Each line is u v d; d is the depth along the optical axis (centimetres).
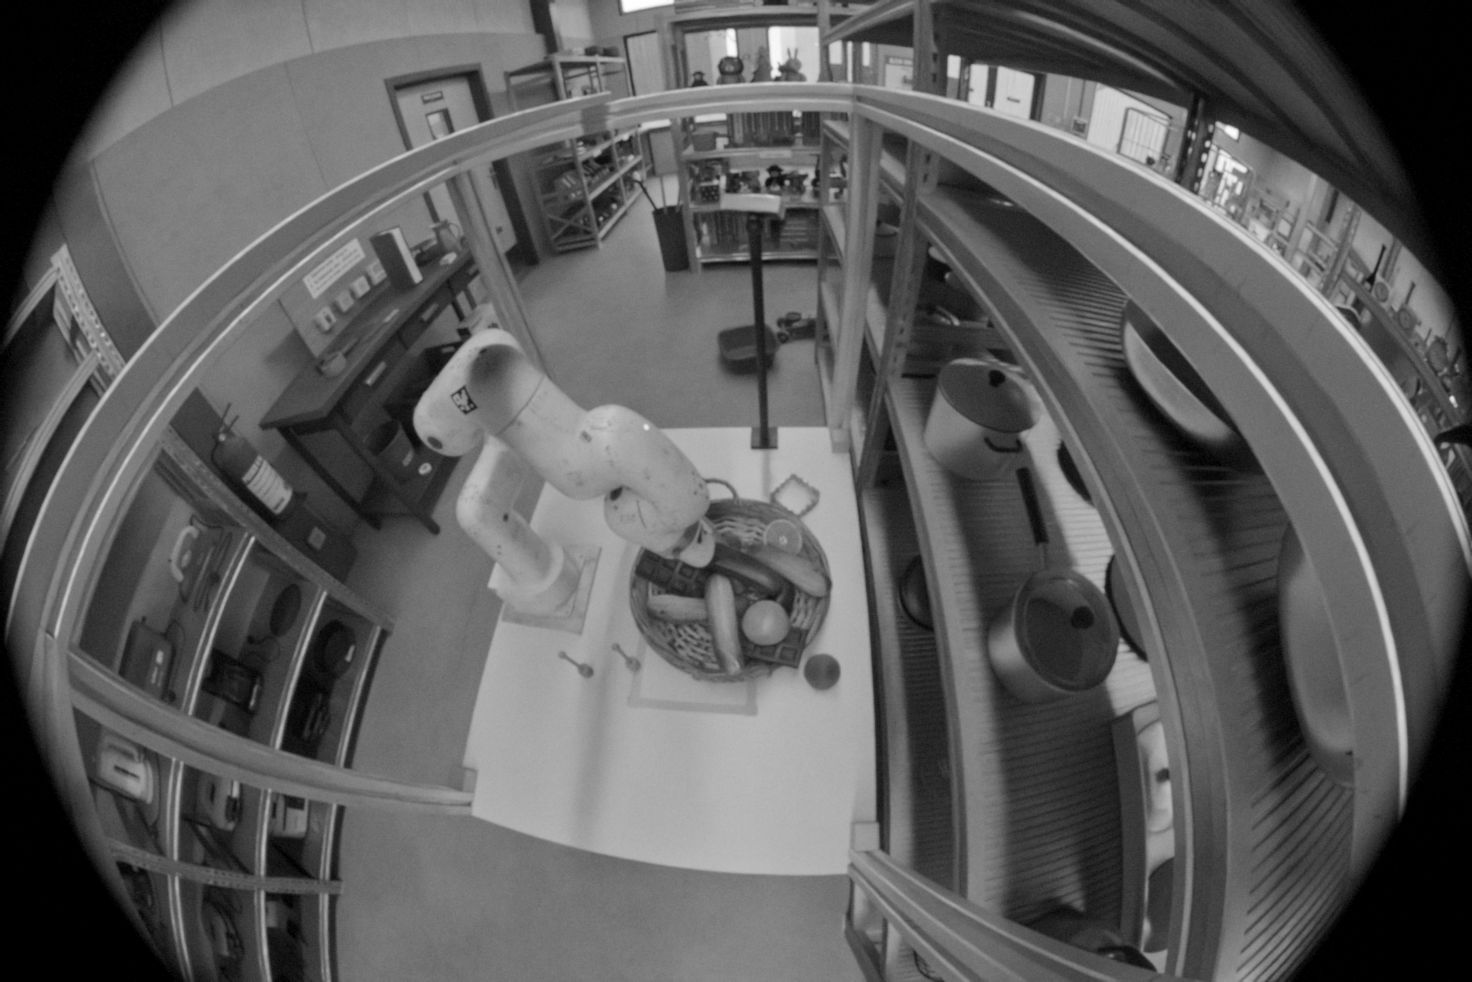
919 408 78.7
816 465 88.8
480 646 143.9
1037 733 41.9
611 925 83.8
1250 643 12.2
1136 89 38.2
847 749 55.5
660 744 58.1
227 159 62.2
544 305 309.4
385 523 185.4
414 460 177.8
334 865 79.5
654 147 556.0
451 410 34.7
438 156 19.3
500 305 69.0
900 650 87.3
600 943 79.5
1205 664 12.8
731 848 47.8
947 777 68.7
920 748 73.6
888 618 92.0
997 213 51.1
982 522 62.2
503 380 33.8
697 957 77.3
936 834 62.0
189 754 11.5
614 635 69.6
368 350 126.4
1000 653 46.4
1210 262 5.5
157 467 60.0
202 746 13.5
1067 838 32.2
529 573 64.7
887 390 85.8
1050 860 31.1
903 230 62.5
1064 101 386.6
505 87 255.0
